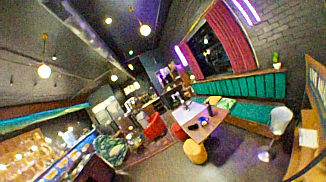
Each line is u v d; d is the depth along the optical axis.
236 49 0.761
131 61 3.519
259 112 0.549
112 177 0.804
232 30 0.647
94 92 3.857
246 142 0.598
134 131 2.045
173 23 1.677
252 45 0.550
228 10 0.509
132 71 5.019
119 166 1.207
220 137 1.008
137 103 6.231
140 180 0.774
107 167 0.924
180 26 1.561
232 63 0.949
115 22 1.103
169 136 1.826
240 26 0.548
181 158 1.030
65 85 1.438
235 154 0.576
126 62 3.305
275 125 0.204
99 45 1.142
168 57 3.261
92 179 0.469
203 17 0.935
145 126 2.729
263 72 0.503
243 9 0.354
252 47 0.531
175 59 2.832
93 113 3.780
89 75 2.177
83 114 4.491
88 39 0.817
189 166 0.809
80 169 0.432
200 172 0.633
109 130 3.996
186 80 2.624
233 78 1.058
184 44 1.784
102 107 3.993
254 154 0.379
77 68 1.425
